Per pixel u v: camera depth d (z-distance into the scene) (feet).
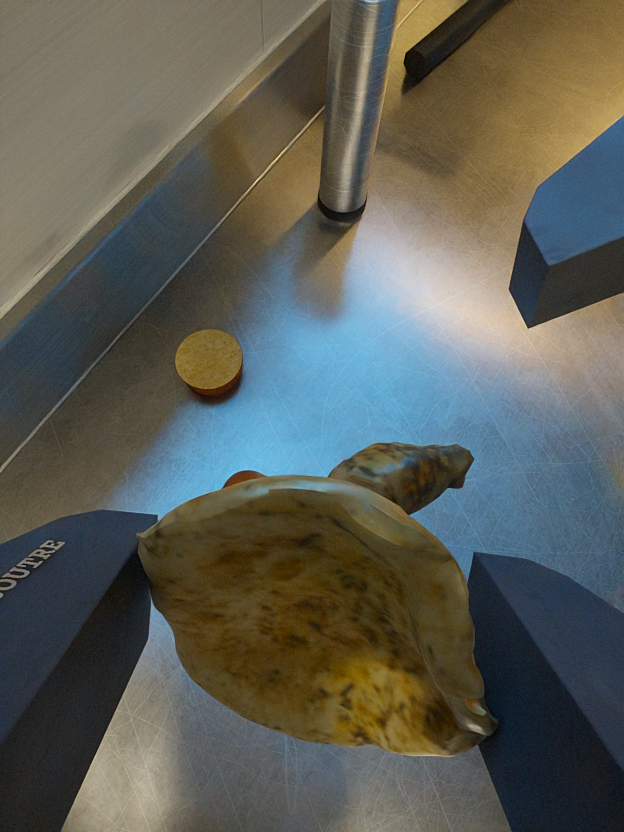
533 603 0.257
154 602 0.292
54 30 0.934
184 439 1.406
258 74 1.489
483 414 1.458
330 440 1.417
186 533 0.225
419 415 1.452
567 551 1.321
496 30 2.110
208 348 1.430
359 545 0.222
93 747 0.230
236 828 1.083
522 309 0.348
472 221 1.722
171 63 1.226
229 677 0.307
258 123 1.575
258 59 1.502
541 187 0.291
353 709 0.306
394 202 1.743
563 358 1.534
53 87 0.993
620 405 1.481
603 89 1.992
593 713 0.186
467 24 1.990
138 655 0.295
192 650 0.306
